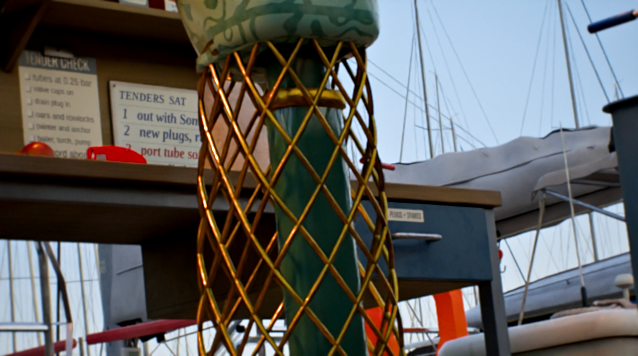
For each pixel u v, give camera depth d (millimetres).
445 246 4078
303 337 2904
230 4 2968
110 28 4223
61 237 4031
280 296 4035
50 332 5501
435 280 4056
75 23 4154
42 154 3538
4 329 5390
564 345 4590
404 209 4010
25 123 4073
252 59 2951
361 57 3068
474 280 4127
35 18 3997
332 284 2931
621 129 2651
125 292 14359
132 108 4281
